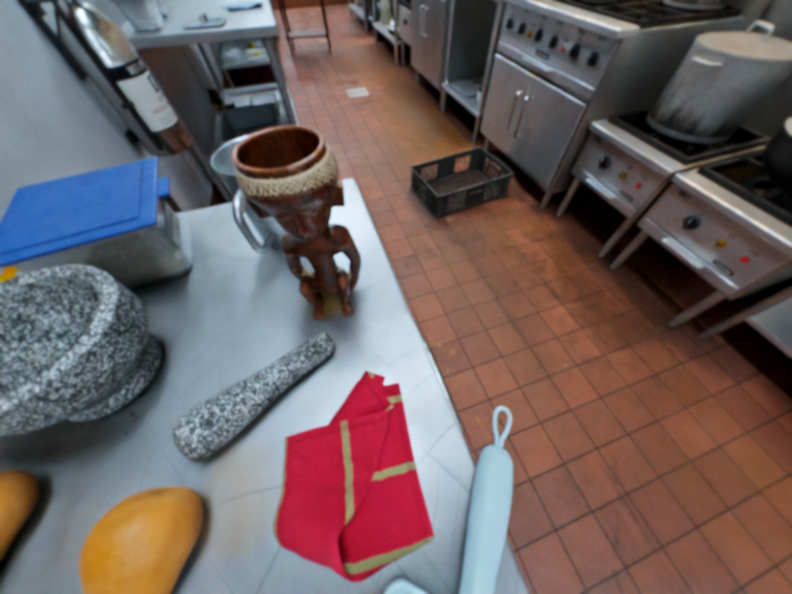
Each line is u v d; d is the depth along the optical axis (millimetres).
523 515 944
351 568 216
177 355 331
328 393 304
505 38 1702
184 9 1468
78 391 231
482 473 242
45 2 817
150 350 316
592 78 1279
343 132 2552
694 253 1152
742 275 1028
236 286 391
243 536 235
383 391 302
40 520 243
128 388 292
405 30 3118
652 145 1230
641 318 1382
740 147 1182
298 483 251
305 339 342
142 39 1171
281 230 398
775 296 1040
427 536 229
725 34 1069
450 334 1343
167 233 362
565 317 1392
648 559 878
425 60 2751
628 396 1167
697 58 1042
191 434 241
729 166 1134
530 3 1429
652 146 1231
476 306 1435
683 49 1251
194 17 1358
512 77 1718
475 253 1653
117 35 895
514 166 2195
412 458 266
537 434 1087
